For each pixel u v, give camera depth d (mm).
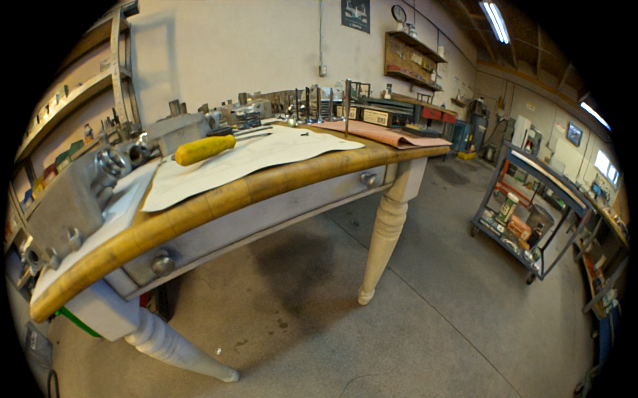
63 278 72
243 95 484
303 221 1362
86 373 347
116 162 168
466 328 725
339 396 579
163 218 137
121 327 172
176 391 516
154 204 146
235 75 978
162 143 292
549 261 961
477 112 2778
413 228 1303
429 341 713
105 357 497
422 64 1645
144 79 581
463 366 588
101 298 136
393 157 268
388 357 685
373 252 616
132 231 123
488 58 1776
